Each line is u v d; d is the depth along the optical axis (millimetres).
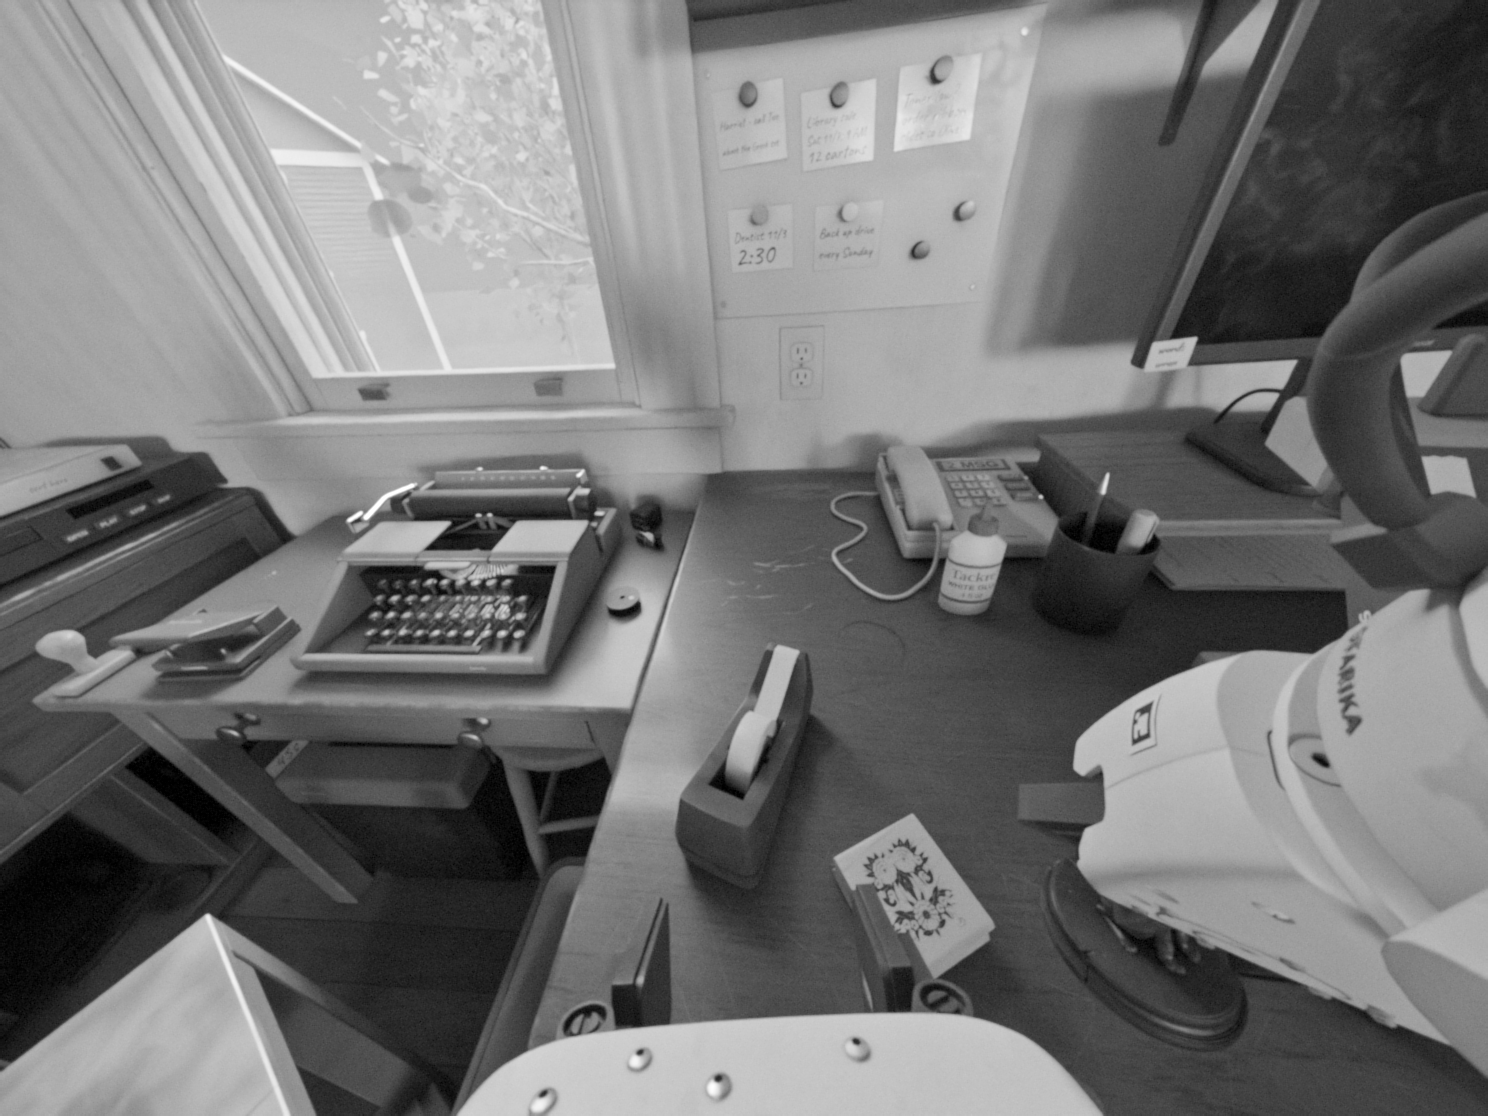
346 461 937
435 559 659
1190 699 109
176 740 708
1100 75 574
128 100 705
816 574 598
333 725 660
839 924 304
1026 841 336
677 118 611
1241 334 495
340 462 940
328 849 930
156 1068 374
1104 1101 243
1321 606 504
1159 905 127
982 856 330
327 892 973
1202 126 590
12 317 863
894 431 820
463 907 972
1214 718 101
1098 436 662
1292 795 90
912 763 386
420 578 680
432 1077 688
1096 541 507
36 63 654
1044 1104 71
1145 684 436
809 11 566
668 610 560
